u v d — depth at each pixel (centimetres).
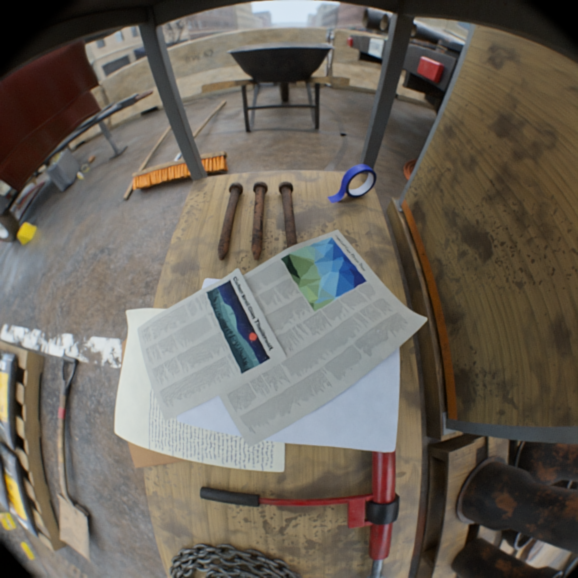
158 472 29.3
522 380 27.0
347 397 35.3
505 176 27.6
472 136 32.9
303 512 28.2
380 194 97.6
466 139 35.3
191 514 26.4
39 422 47.0
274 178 57.4
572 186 12.8
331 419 34.5
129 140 137.8
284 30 111.8
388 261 47.2
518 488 24.4
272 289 43.5
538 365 23.6
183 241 48.6
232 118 135.0
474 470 41.2
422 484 51.3
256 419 34.4
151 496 26.8
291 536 25.9
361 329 38.3
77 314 71.0
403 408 35.6
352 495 29.5
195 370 37.0
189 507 27.0
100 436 52.8
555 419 16.9
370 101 162.1
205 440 32.5
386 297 42.5
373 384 34.4
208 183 57.0
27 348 61.2
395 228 85.3
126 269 79.8
